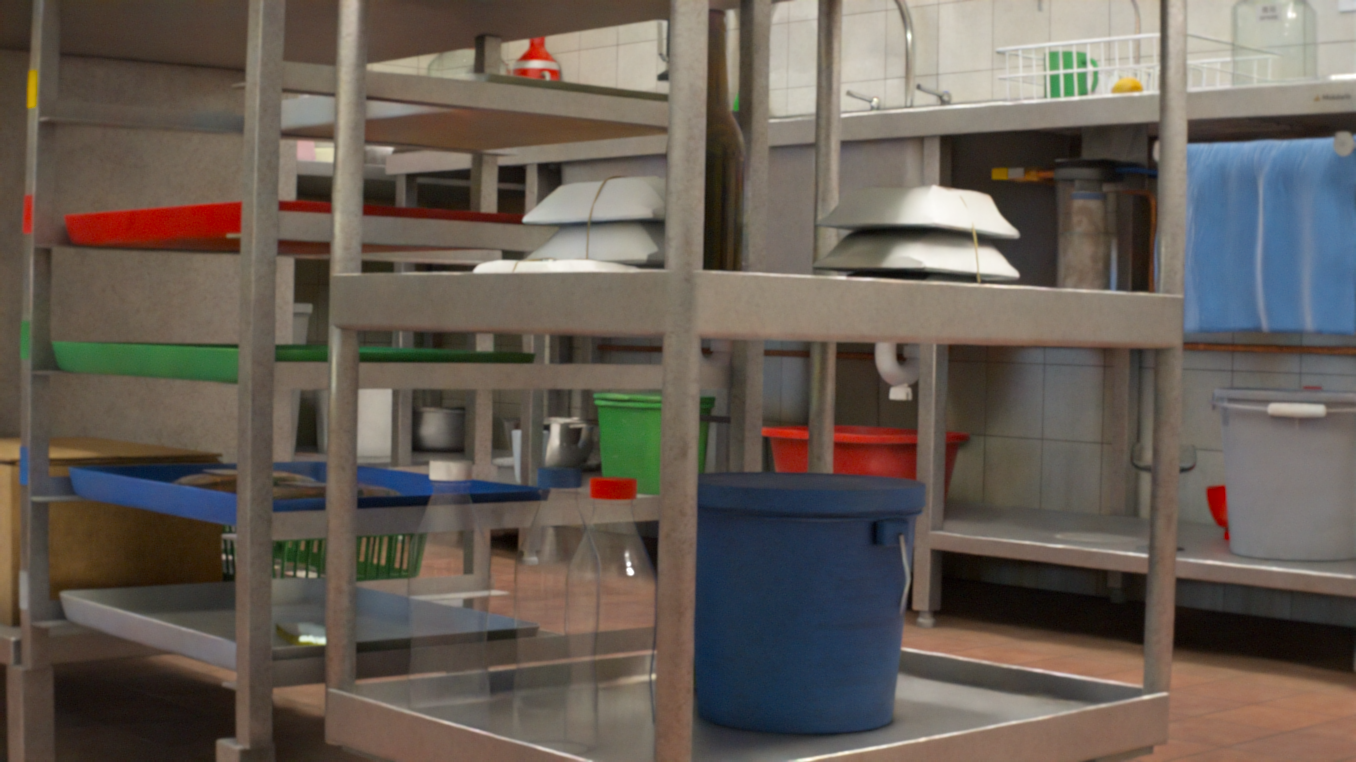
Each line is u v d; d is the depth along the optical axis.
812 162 3.867
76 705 2.670
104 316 2.643
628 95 2.006
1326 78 3.091
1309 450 3.175
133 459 2.236
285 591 2.247
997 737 1.603
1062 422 4.189
